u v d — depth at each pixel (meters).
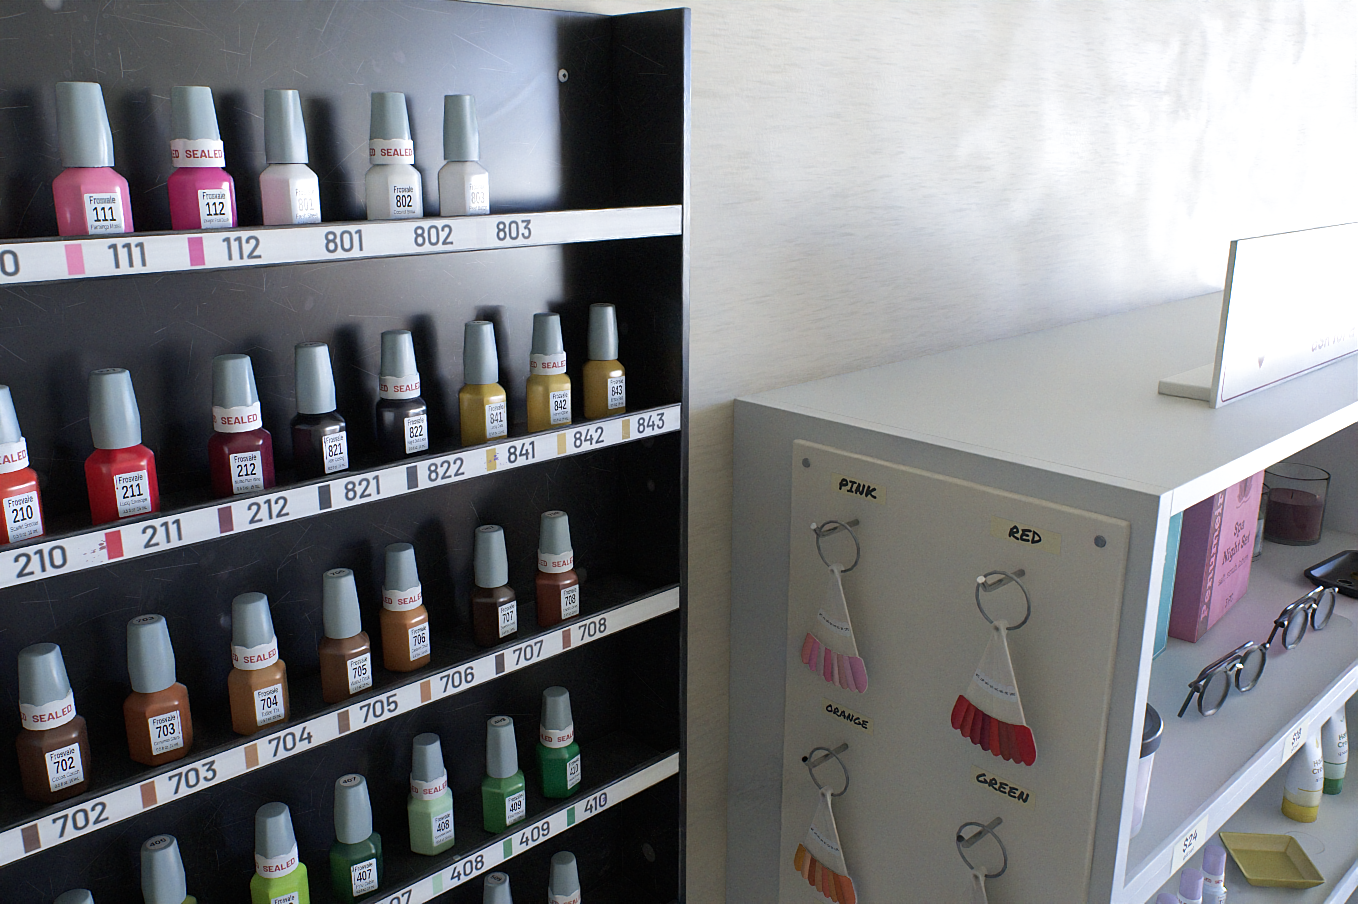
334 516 0.676
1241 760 0.946
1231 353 0.875
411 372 0.649
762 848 0.983
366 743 0.723
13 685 0.569
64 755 0.549
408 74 0.653
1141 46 1.263
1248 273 0.867
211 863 0.664
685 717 0.829
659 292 0.759
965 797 0.800
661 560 0.808
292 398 0.643
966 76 1.043
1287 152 1.624
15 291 0.536
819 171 0.927
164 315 0.585
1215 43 1.392
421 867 0.715
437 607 0.741
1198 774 0.925
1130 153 1.294
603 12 0.746
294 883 0.647
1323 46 1.640
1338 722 1.412
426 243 0.604
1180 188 1.403
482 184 0.647
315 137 0.622
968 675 0.779
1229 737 0.982
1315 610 1.172
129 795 0.551
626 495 0.824
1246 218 1.567
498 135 0.703
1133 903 0.780
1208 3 1.357
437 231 0.608
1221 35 1.399
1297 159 1.656
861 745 0.864
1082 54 1.178
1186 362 1.057
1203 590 1.150
